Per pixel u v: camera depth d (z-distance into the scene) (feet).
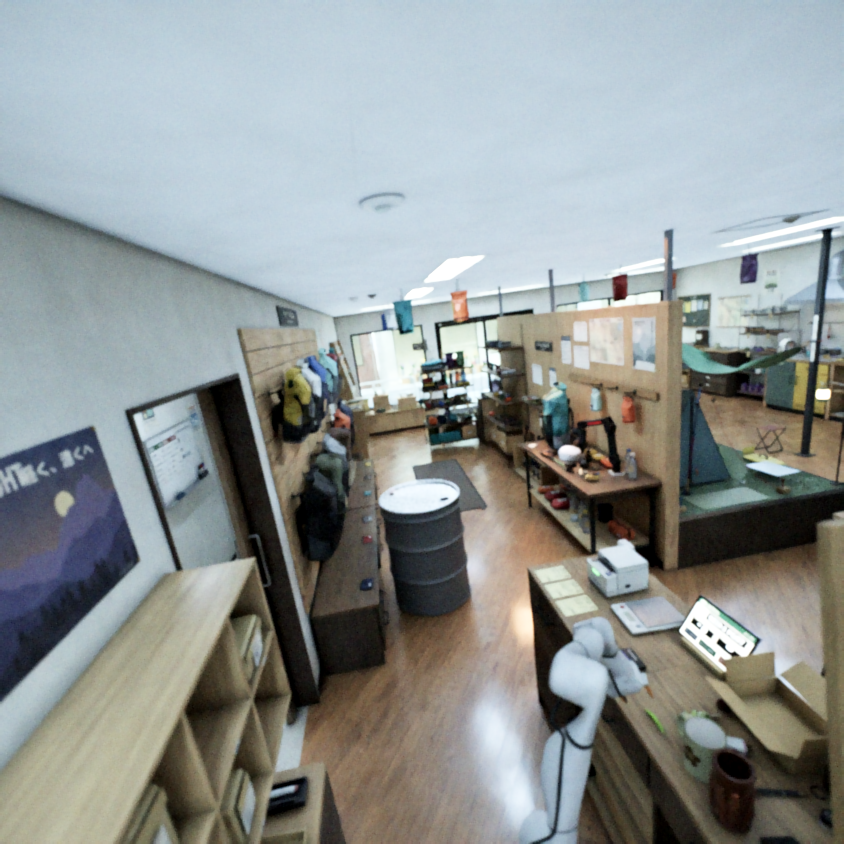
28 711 2.388
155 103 2.031
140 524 3.694
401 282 12.298
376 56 1.919
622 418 11.179
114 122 2.139
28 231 2.958
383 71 2.040
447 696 8.371
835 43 2.378
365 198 3.951
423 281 12.816
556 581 6.789
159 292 4.727
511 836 6.012
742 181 5.521
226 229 4.326
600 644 3.493
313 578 9.722
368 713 8.252
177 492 11.707
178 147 2.490
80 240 3.505
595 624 3.815
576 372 14.186
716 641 4.922
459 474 19.961
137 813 2.161
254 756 3.521
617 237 9.260
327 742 7.787
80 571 2.918
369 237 5.677
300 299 13.015
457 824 6.245
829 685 2.274
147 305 4.419
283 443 8.973
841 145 4.478
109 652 2.963
